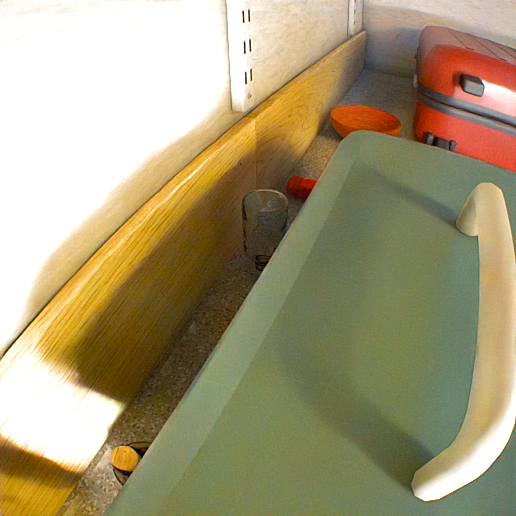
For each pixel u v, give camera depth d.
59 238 0.184
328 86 0.606
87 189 0.193
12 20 0.103
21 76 0.124
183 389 0.292
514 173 0.232
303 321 0.144
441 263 0.164
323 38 0.541
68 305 0.185
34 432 0.171
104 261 0.207
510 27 0.667
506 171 0.232
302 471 0.099
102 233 0.218
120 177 0.217
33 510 0.169
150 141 0.233
